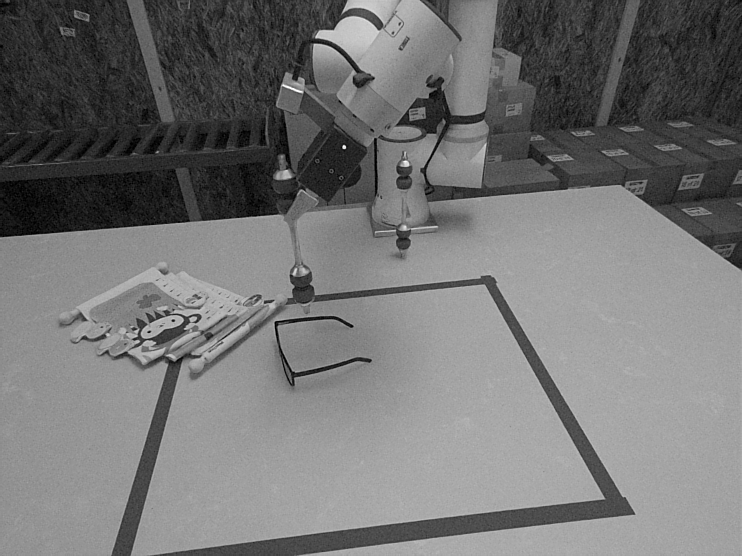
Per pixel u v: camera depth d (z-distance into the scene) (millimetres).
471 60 940
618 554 561
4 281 1061
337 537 584
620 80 2735
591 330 878
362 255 1111
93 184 2597
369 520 600
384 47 529
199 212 2764
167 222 2786
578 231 1173
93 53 2256
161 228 1245
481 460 664
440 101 2192
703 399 743
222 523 603
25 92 2305
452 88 986
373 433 705
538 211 1265
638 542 572
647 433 695
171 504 625
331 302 967
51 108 2359
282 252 1131
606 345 845
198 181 2677
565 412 728
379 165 1136
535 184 1928
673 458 661
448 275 1034
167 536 592
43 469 674
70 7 2146
